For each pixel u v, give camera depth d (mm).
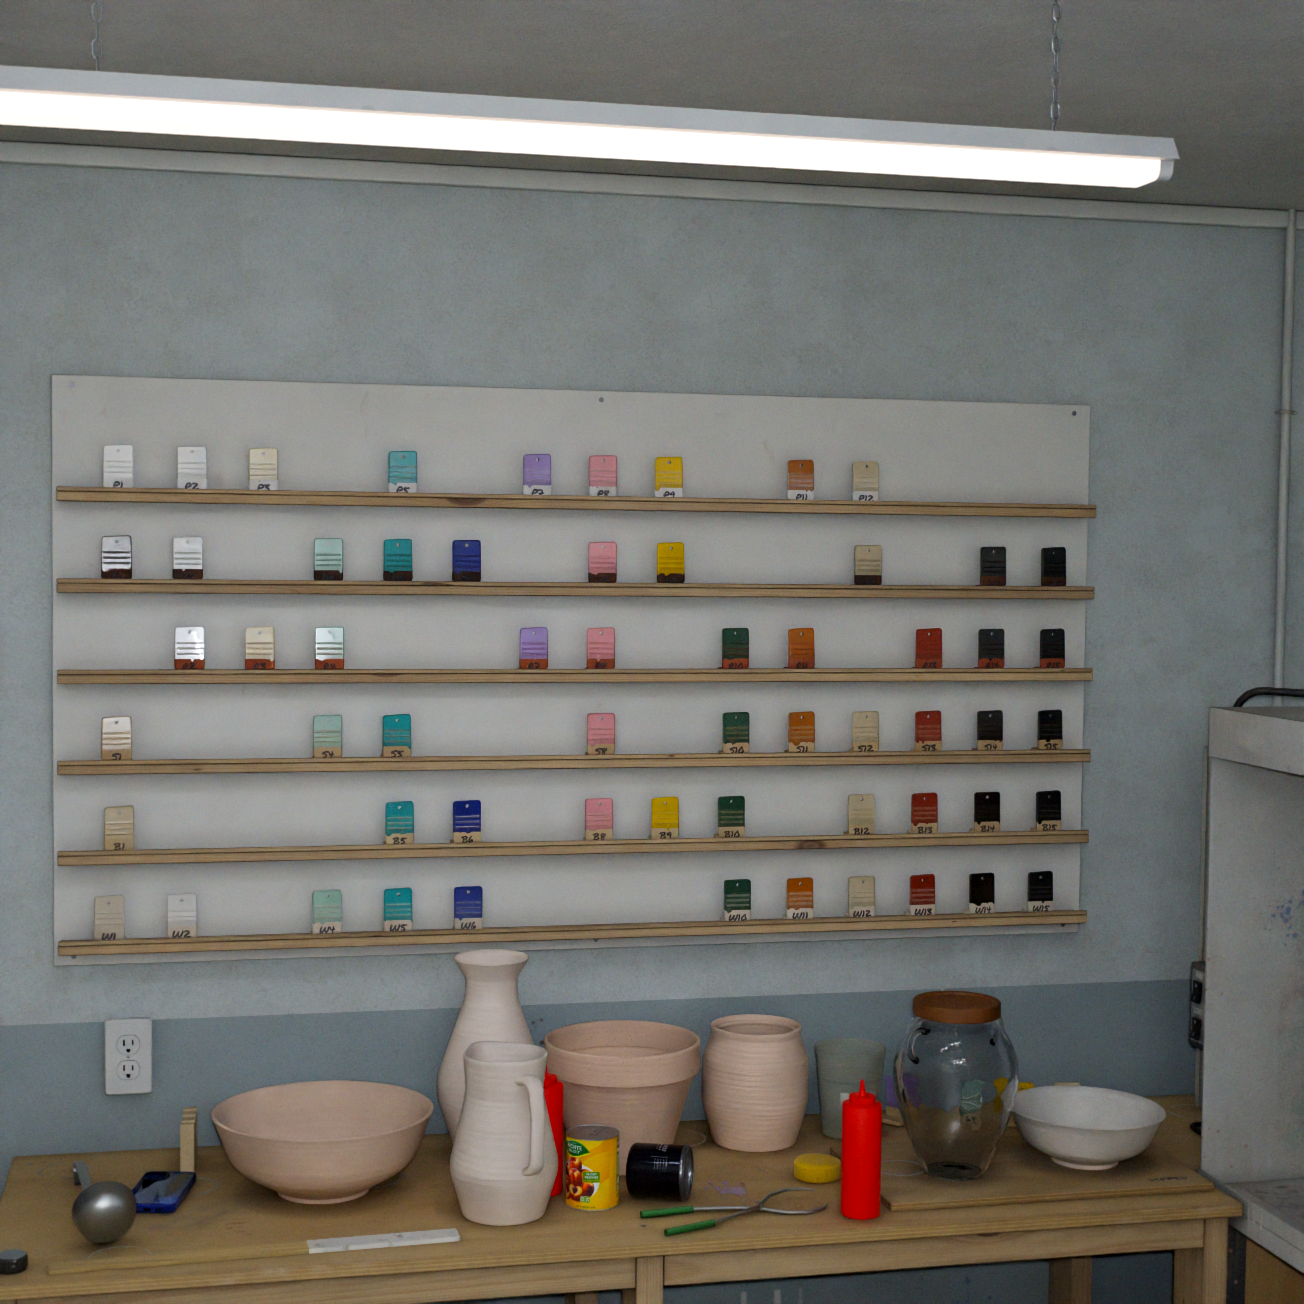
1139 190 3242
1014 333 3322
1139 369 3375
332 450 3072
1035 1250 2834
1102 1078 3428
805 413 3235
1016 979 3383
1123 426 3374
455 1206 2822
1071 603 3355
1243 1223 2889
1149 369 3379
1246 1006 3021
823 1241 2735
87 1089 3054
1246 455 3427
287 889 3091
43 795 3017
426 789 3131
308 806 3092
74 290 2989
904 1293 3368
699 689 3220
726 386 3218
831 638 3265
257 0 2178
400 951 3135
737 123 1964
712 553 3213
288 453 3057
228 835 3067
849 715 3279
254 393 3042
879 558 3238
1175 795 3431
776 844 3208
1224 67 2426
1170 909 3440
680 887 3230
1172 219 3355
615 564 3141
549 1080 2866
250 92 1861
